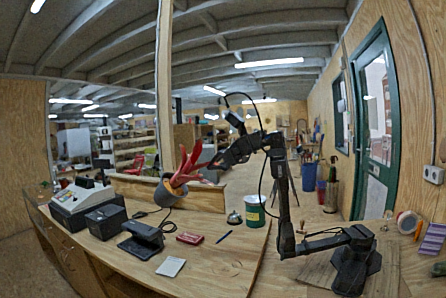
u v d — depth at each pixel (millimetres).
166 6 1027
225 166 505
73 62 2185
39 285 791
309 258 610
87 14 1176
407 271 354
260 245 695
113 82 3416
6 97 1402
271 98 8156
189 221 939
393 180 1009
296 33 2274
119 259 565
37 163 2005
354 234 491
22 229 1494
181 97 6276
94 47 1965
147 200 1195
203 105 9230
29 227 1636
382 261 453
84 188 895
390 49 891
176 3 1340
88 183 893
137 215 985
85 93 3825
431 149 602
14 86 1522
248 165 6596
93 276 652
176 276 515
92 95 4566
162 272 520
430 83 551
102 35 1806
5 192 1341
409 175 815
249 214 843
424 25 480
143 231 650
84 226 743
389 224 677
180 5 1381
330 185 2499
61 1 925
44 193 2068
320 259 578
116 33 1803
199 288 464
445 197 454
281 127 8817
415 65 665
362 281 359
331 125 3334
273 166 449
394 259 434
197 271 548
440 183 495
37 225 1038
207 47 2696
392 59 899
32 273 882
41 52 1567
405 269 368
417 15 504
